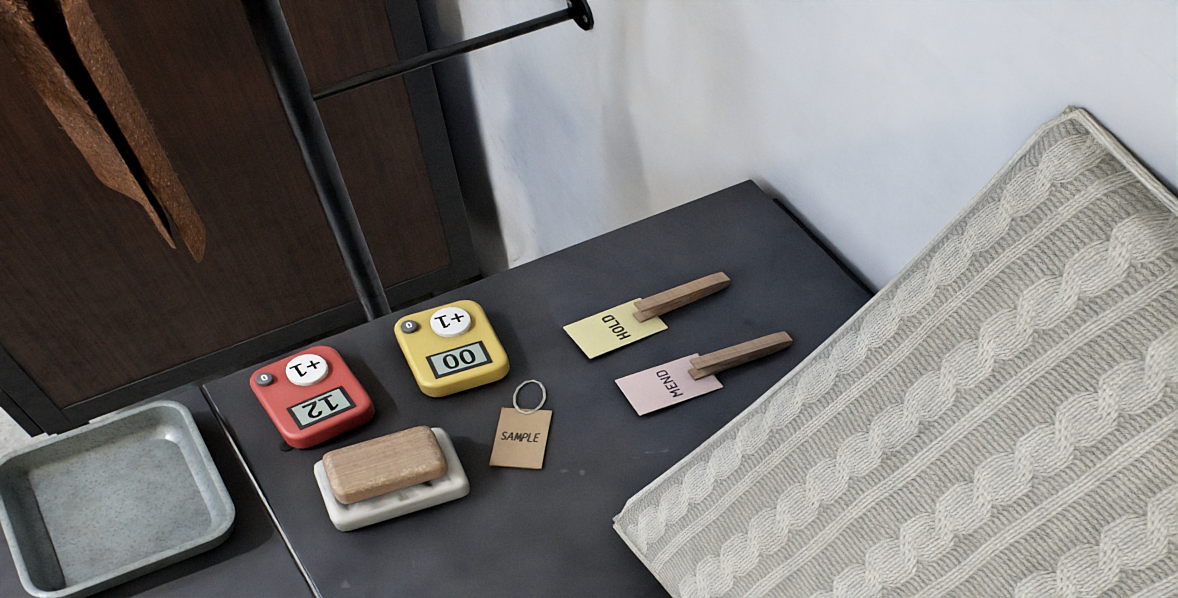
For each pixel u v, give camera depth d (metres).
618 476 0.809
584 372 0.860
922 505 0.593
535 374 0.859
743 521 0.670
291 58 1.004
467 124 1.709
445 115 1.793
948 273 0.617
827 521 0.628
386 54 1.454
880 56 0.752
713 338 0.877
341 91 1.067
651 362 0.865
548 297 0.901
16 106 1.273
